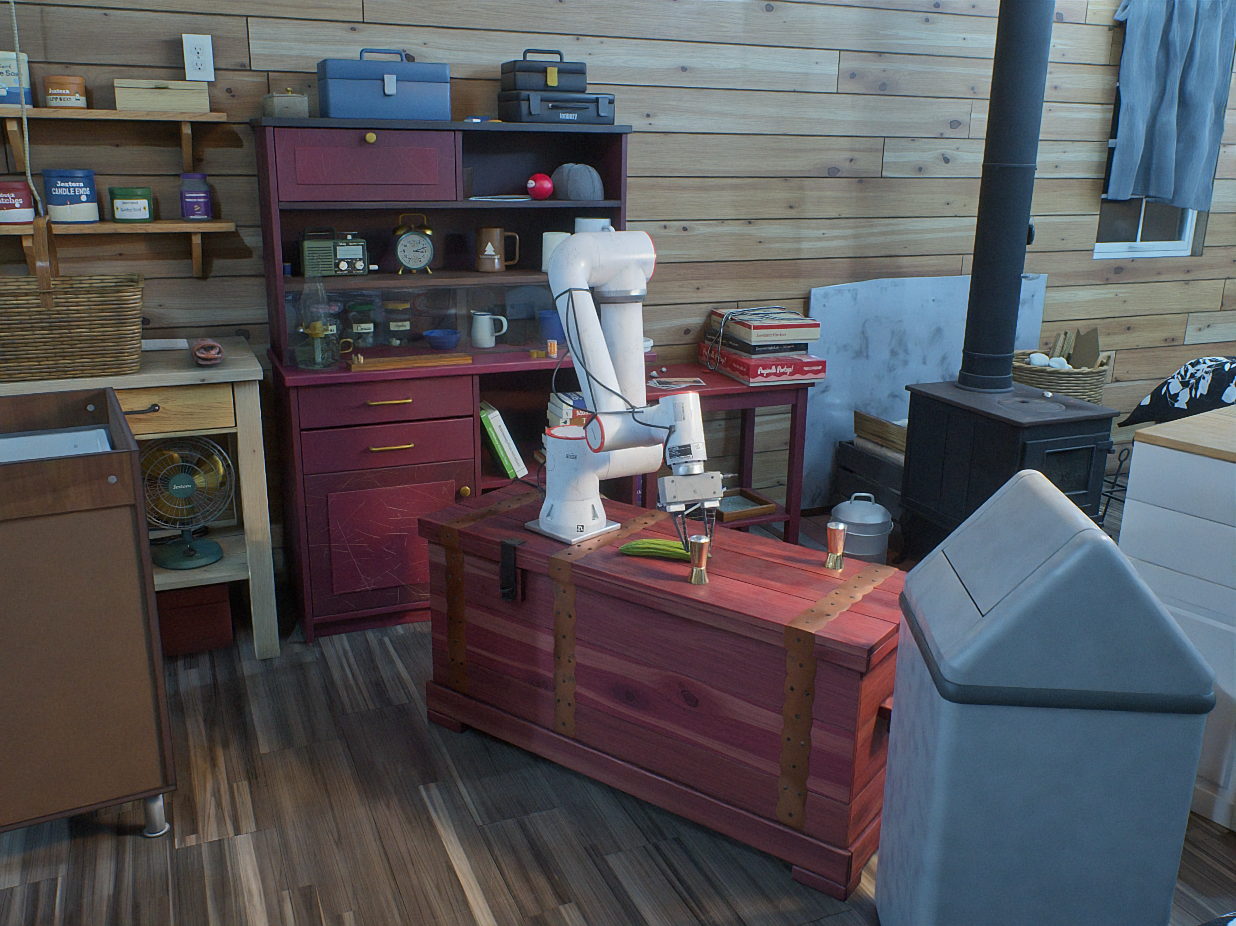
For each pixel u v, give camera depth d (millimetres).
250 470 2771
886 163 3838
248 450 2756
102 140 2862
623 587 2157
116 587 1995
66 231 2739
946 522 3378
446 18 3123
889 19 3691
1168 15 4059
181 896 2001
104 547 1967
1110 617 1475
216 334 3103
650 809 2286
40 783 2019
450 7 3119
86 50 2795
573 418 3186
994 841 1583
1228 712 2209
